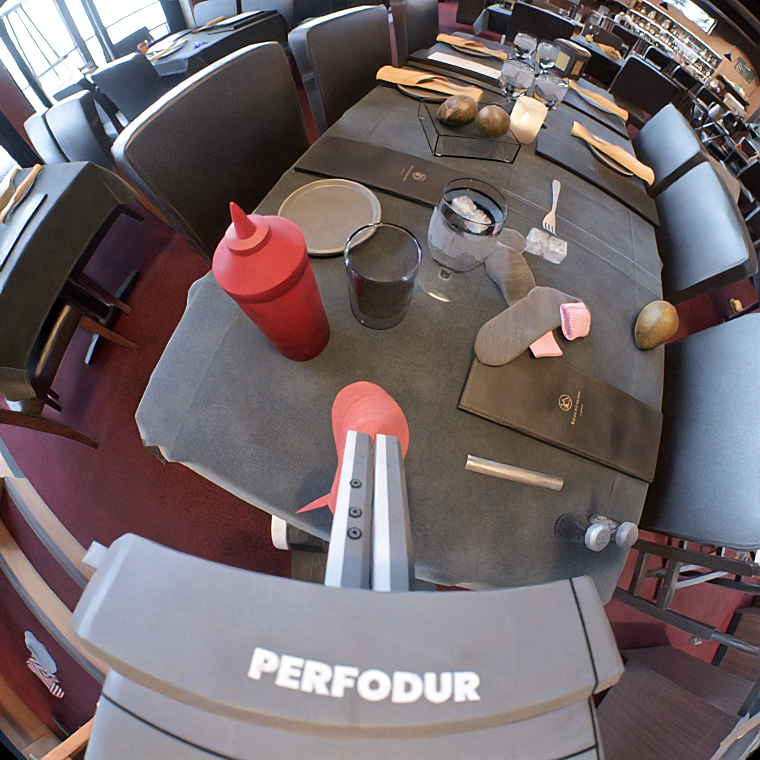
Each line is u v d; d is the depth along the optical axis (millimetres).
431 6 663
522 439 373
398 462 90
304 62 479
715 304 1414
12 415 532
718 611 840
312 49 445
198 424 359
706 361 403
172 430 354
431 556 333
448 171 471
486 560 332
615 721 532
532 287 419
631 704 543
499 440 371
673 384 483
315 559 833
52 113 424
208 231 538
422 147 504
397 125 523
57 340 680
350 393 254
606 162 534
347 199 442
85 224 626
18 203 471
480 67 583
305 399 374
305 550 827
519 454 368
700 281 451
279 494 344
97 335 1101
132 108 757
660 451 464
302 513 340
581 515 349
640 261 470
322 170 458
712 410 362
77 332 1145
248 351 386
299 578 813
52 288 593
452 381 388
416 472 358
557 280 438
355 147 479
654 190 663
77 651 475
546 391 377
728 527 246
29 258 465
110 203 684
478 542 338
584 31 1324
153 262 1255
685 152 485
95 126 536
